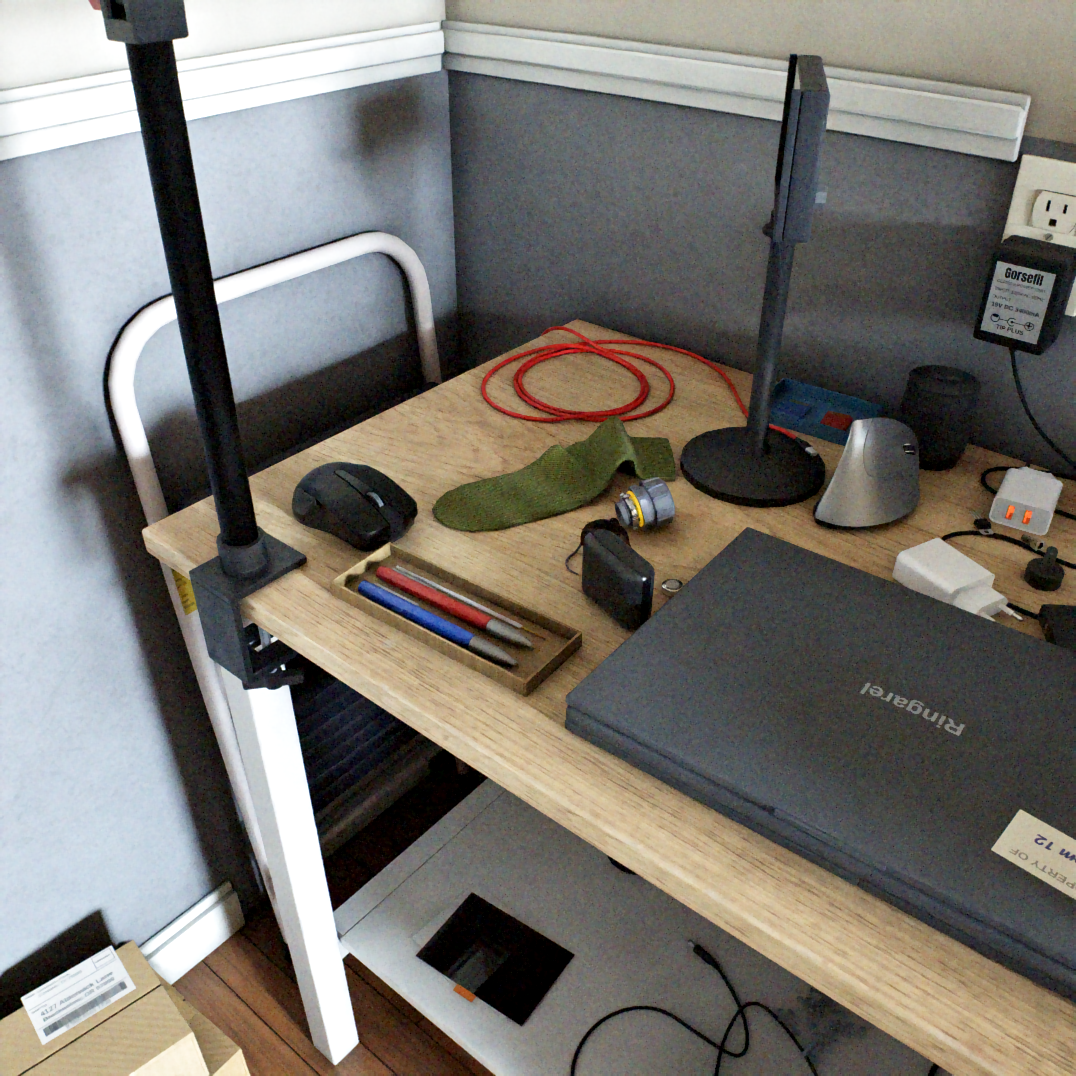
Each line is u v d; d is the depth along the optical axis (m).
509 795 1.237
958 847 0.480
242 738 0.881
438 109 1.089
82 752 1.029
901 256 0.848
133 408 0.899
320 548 0.739
